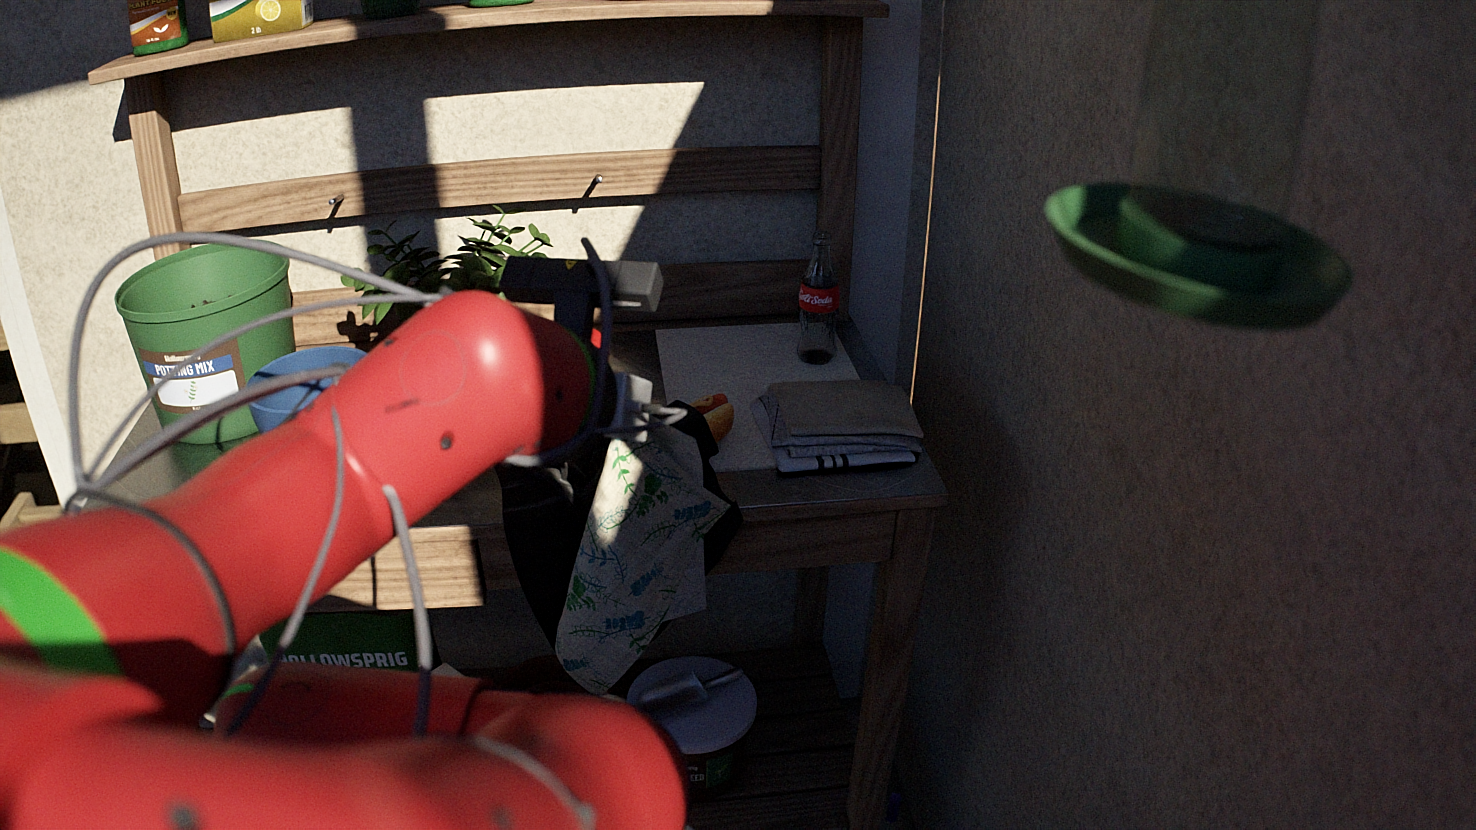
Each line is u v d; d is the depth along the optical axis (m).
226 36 1.066
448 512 1.033
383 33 1.064
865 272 1.476
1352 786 0.560
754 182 1.343
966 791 1.394
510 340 0.568
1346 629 0.580
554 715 0.468
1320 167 0.577
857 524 1.095
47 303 1.308
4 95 1.128
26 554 0.300
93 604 0.306
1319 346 0.604
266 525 0.472
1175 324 0.799
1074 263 0.385
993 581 1.275
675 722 1.382
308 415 0.591
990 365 1.246
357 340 1.385
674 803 0.498
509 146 1.310
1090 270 0.373
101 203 1.247
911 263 1.477
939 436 1.467
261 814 0.183
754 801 1.441
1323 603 0.608
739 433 1.165
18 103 1.140
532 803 0.269
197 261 1.221
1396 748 0.518
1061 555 1.063
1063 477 1.050
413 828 0.192
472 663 1.780
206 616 0.378
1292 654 0.644
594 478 1.047
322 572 0.523
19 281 1.280
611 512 0.957
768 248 1.438
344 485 0.555
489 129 1.293
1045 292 1.063
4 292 1.320
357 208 1.284
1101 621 0.968
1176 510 0.816
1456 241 0.456
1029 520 1.149
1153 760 0.853
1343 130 0.546
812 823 1.404
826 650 1.868
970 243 1.279
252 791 0.189
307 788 0.193
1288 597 0.651
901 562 1.125
